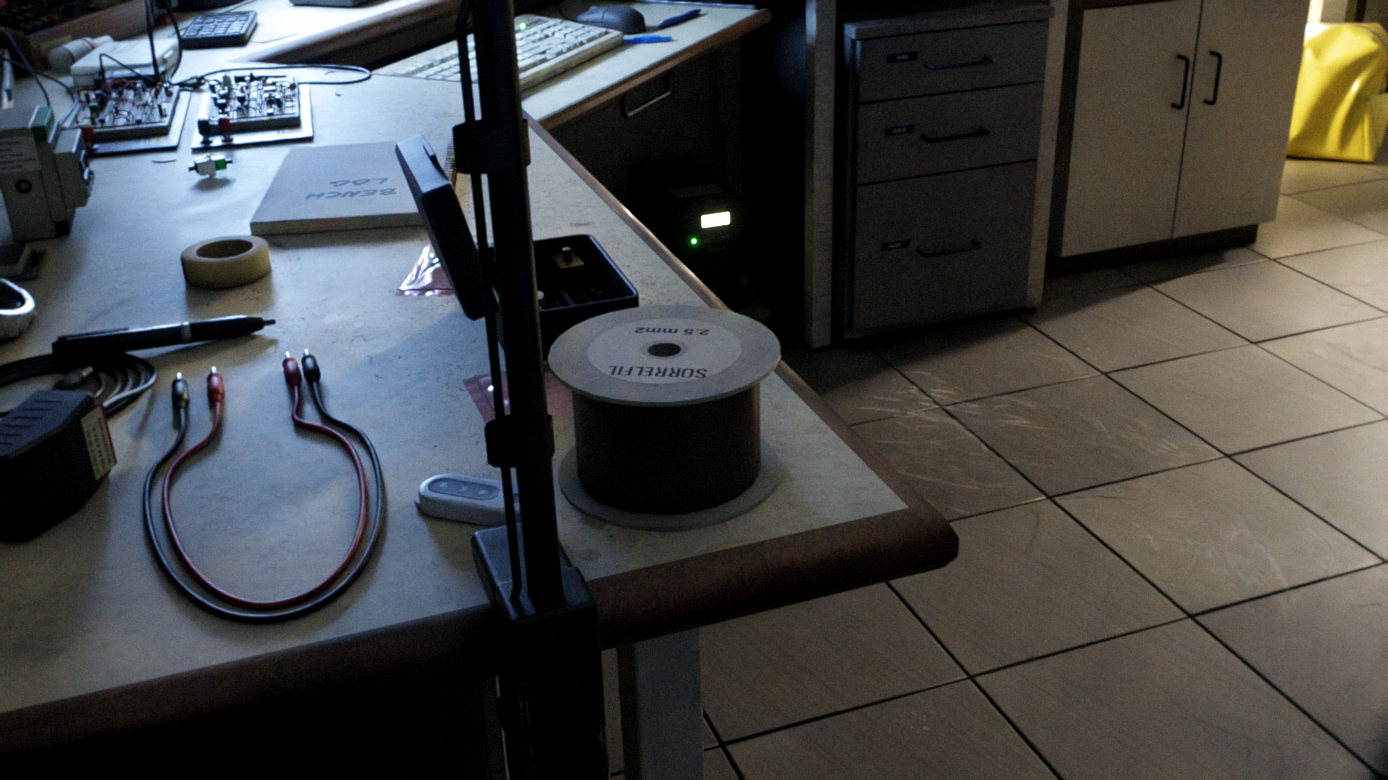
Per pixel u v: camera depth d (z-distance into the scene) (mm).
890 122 2428
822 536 655
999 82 2473
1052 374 2514
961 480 2178
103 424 714
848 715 1676
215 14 1836
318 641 590
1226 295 2826
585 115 1771
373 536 660
